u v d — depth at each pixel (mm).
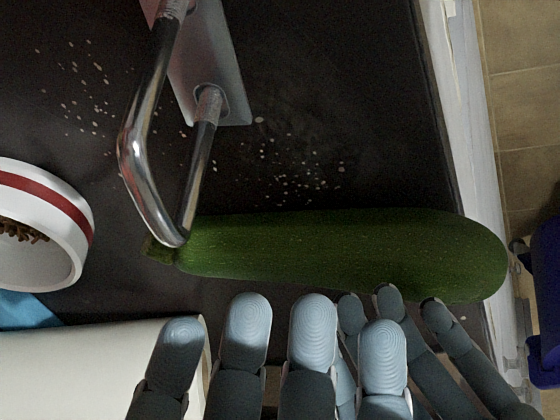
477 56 1060
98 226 426
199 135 267
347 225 353
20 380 454
